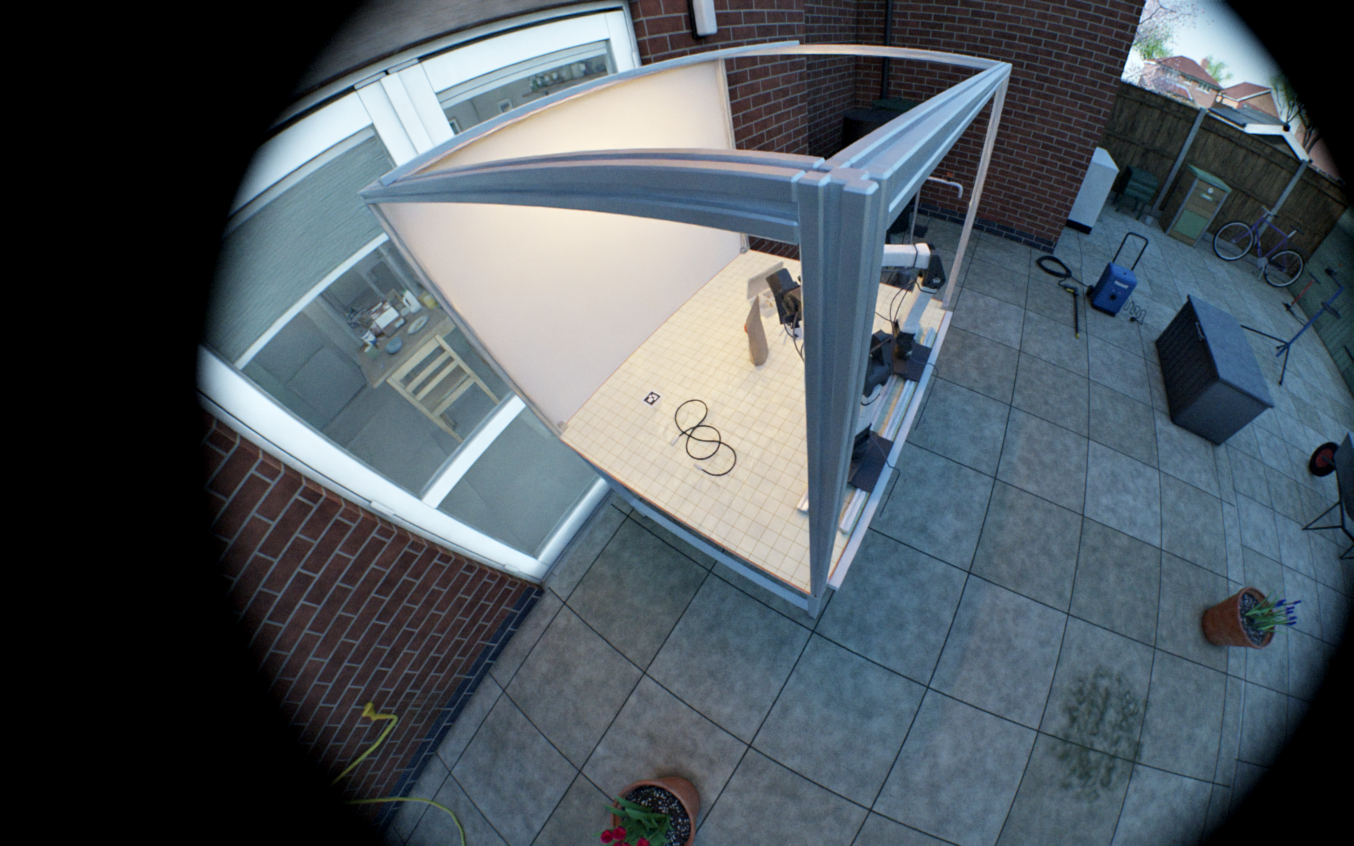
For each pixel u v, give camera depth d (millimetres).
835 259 152
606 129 958
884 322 1537
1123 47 1720
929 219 3853
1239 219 3451
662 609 1672
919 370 1322
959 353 2581
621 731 1323
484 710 1313
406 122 596
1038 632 1482
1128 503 1808
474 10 549
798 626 1611
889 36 2519
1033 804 1027
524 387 1088
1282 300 3140
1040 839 925
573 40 869
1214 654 1212
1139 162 3952
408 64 527
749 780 1211
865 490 1064
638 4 930
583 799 1120
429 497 1064
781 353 1454
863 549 1815
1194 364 1977
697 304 1676
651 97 1032
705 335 1543
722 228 159
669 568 1795
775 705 1404
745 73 1557
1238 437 1972
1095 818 923
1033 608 1554
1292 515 1534
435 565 1086
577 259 1093
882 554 1793
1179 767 945
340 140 480
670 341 1535
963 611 1591
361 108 485
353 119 482
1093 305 2867
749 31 1420
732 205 153
